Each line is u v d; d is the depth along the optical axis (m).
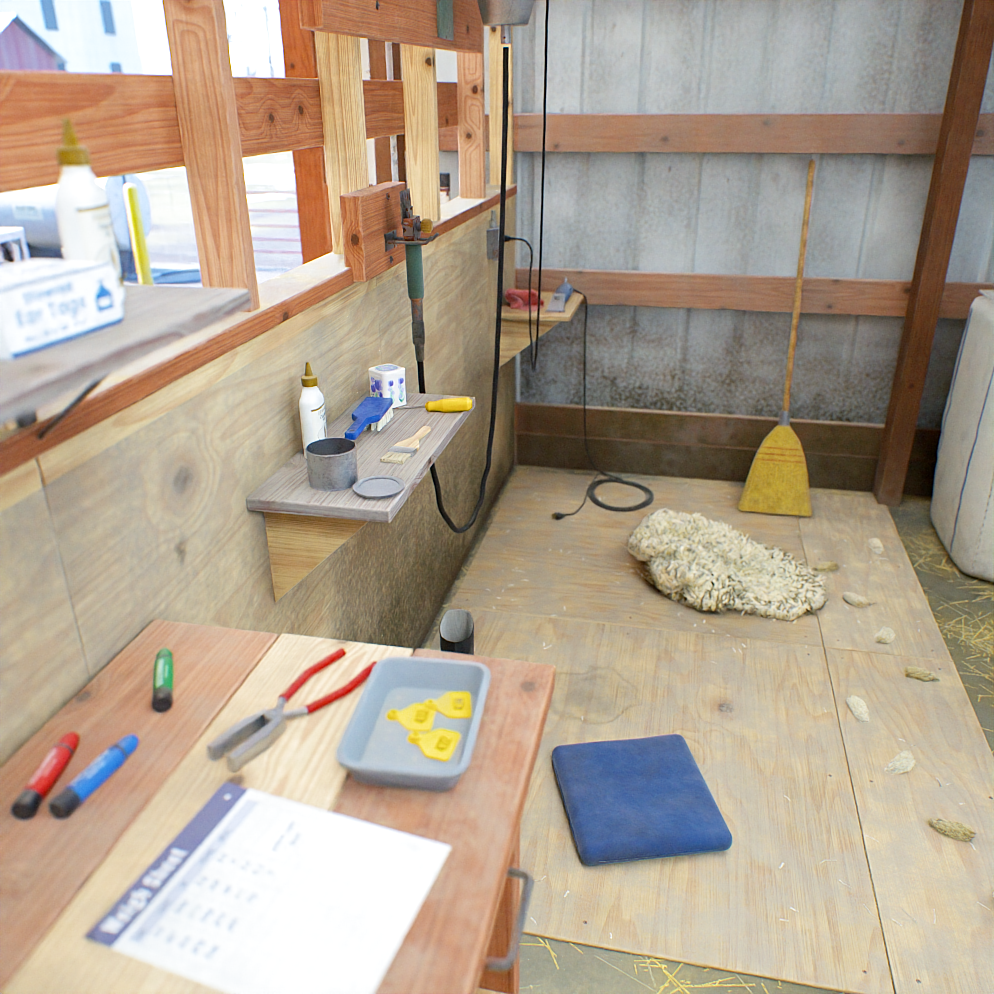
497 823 0.949
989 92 3.245
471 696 1.142
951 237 3.282
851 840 2.079
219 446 1.481
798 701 2.551
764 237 3.611
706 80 3.438
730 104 3.440
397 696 1.143
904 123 3.285
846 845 2.065
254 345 1.571
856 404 3.807
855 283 3.548
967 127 3.128
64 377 0.752
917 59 3.250
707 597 2.943
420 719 1.098
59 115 1.189
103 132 1.279
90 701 1.144
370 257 1.991
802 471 3.600
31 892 0.871
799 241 3.589
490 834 0.935
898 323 3.637
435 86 2.520
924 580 3.190
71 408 1.022
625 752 2.283
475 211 3.017
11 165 1.114
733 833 2.101
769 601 2.983
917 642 2.818
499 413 3.742
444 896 0.864
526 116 3.553
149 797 0.989
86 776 0.984
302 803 0.978
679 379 3.926
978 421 3.090
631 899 1.931
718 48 3.371
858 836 2.090
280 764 1.034
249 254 1.547
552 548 3.412
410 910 0.848
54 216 8.132
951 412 3.412
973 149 3.272
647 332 3.871
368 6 1.857
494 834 0.935
